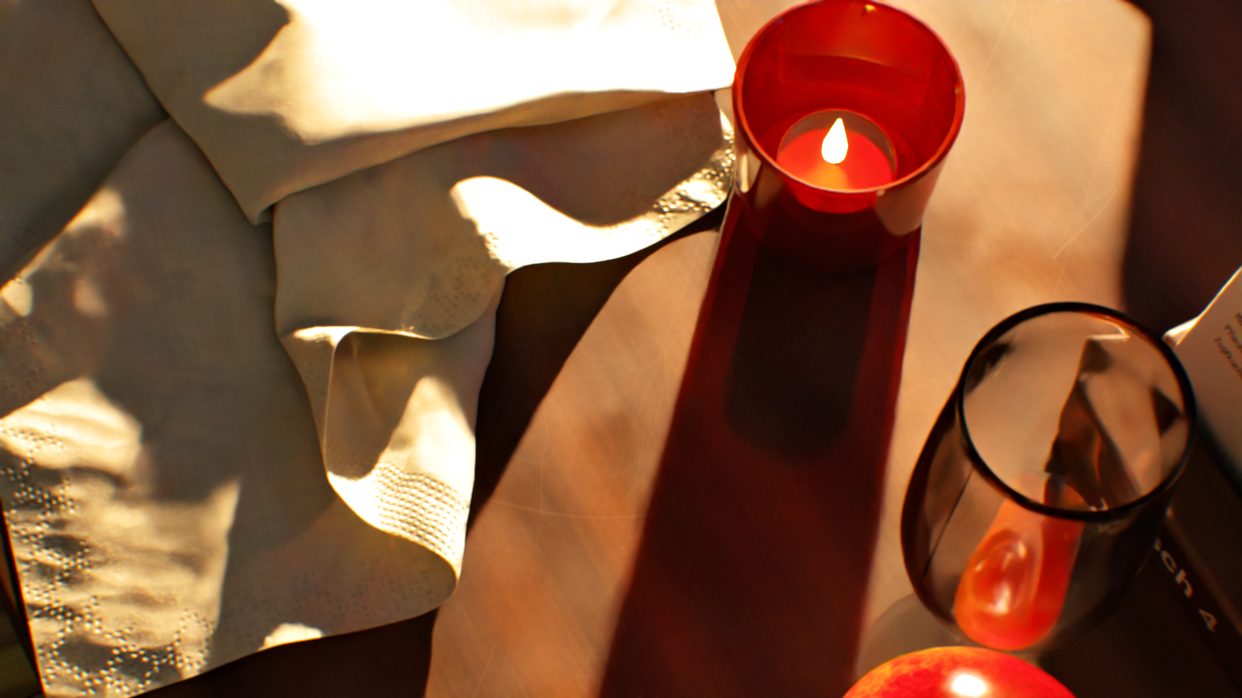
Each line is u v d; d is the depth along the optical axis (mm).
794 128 803
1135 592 765
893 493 777
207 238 800
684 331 798
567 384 791
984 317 800
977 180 819
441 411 770
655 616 762
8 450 778
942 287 804
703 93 830
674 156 821
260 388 788
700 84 820
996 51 838
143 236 797
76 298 789
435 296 792
